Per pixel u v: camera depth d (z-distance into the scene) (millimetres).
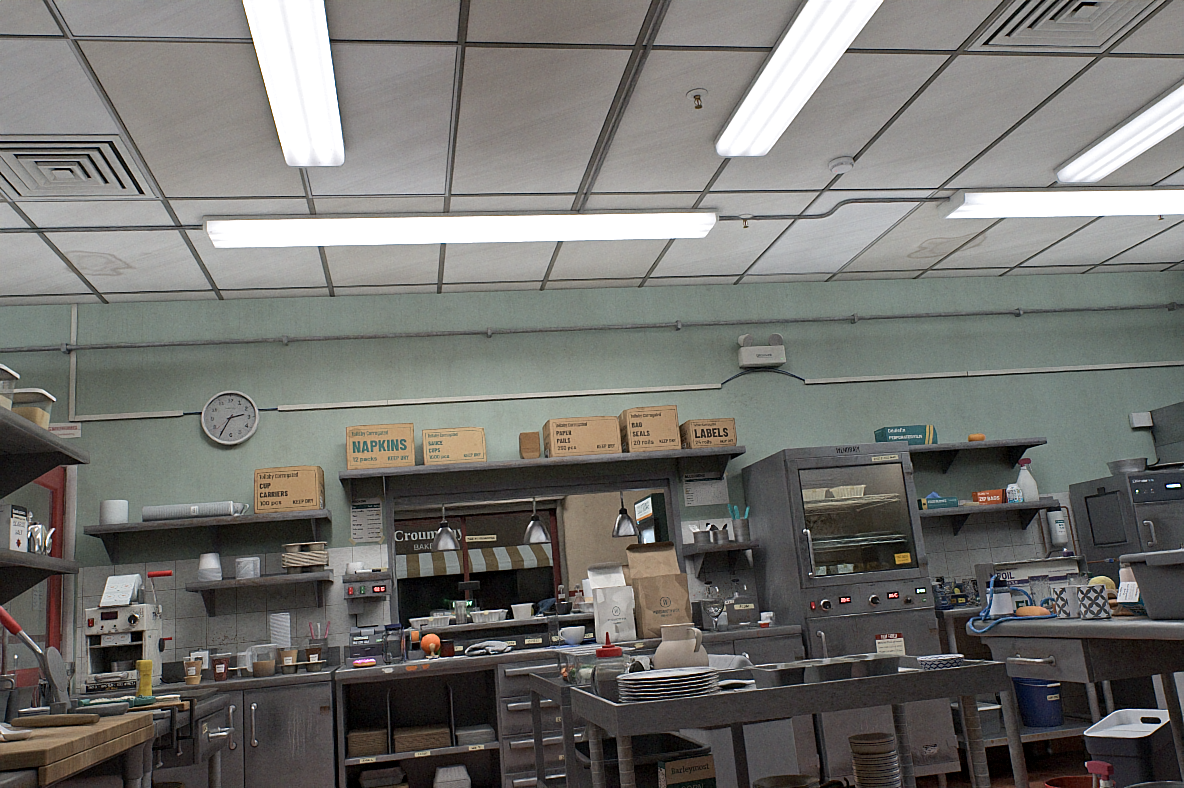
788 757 3763
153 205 4311
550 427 5462
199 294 5466
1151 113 4194
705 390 5957
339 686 4596
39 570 3385
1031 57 3740
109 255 4814
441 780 4638
